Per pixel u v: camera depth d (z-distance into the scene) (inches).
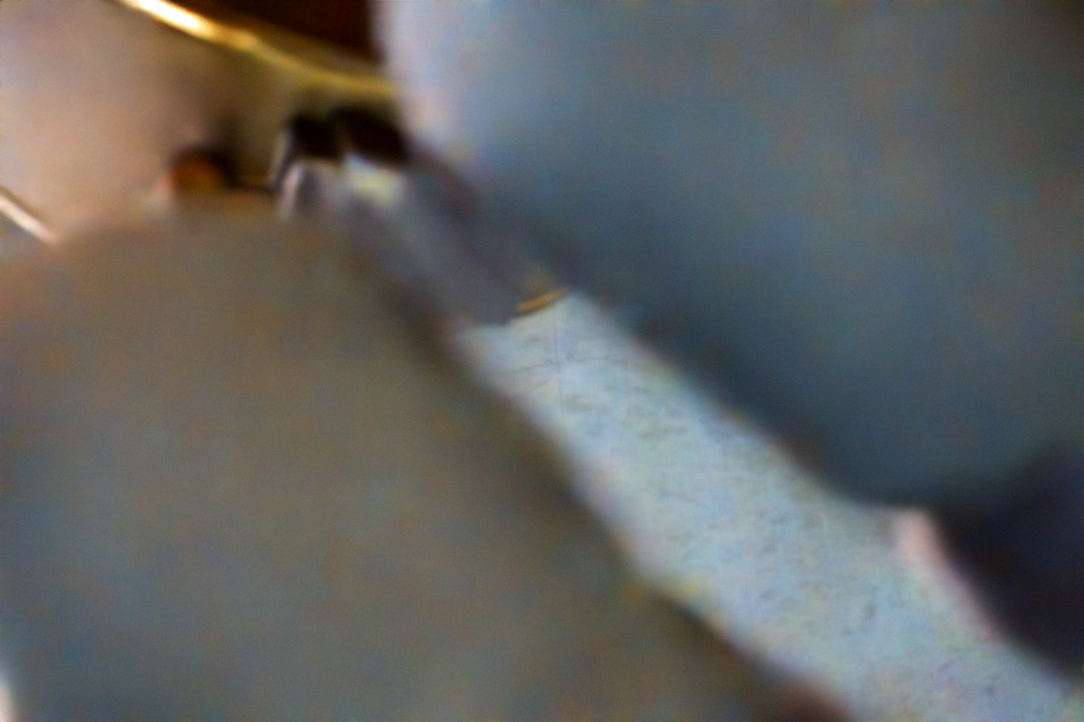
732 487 10.38
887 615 11.56
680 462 9.99
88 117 2.80
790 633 10.52
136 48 2.64
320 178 2.66
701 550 9.95
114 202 2.93
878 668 11.29
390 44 2.76
